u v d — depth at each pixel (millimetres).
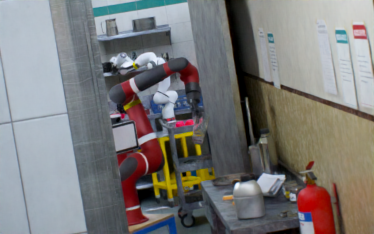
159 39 11611
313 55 4712
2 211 1828
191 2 7159
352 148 4233
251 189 5030
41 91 1823
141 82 6101
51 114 1825
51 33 1819
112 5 11565
